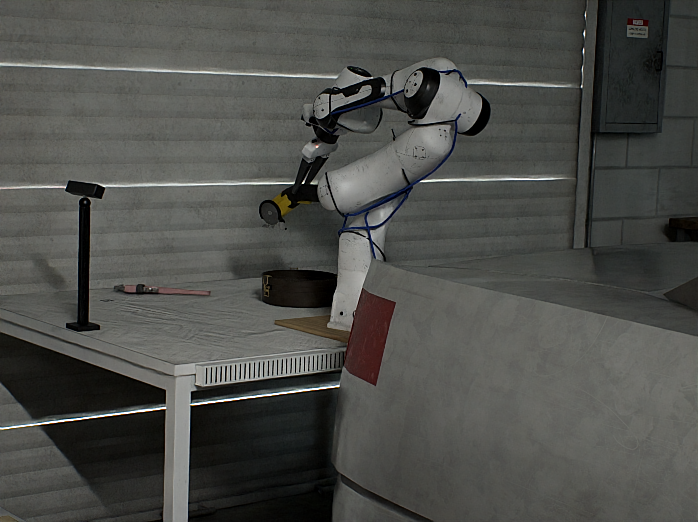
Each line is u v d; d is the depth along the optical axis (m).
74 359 4.268
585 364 2.329
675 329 2.219
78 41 4.188
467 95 3.317
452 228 5.147
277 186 4.662
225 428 4.622
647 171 5.843
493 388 2.487
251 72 4.569
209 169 4.501
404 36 4.933
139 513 4.438
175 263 4.454
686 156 5.982
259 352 3.219
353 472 2.818
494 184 5.251
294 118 4.683
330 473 4.911
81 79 4.195
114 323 3.520
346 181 3.424
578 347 2.351
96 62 4.228
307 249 4.765
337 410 2.938
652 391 2.208
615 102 5.524
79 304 3.418
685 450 2.137
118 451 4.387
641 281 2.629
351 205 3.447
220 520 4.517
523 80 5.302
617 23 5.479
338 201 3.428
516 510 2.400
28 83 4.095
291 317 3.707
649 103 5.645
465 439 2.521
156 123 4.366
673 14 5.827
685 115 5.946
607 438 2.259
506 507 2.421
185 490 3.112
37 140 4.139
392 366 2.734
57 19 4.143
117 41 4.264
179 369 3.054
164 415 4.474
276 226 3.954
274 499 4.764
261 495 4.719
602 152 5.665
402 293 2.766
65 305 3.761
